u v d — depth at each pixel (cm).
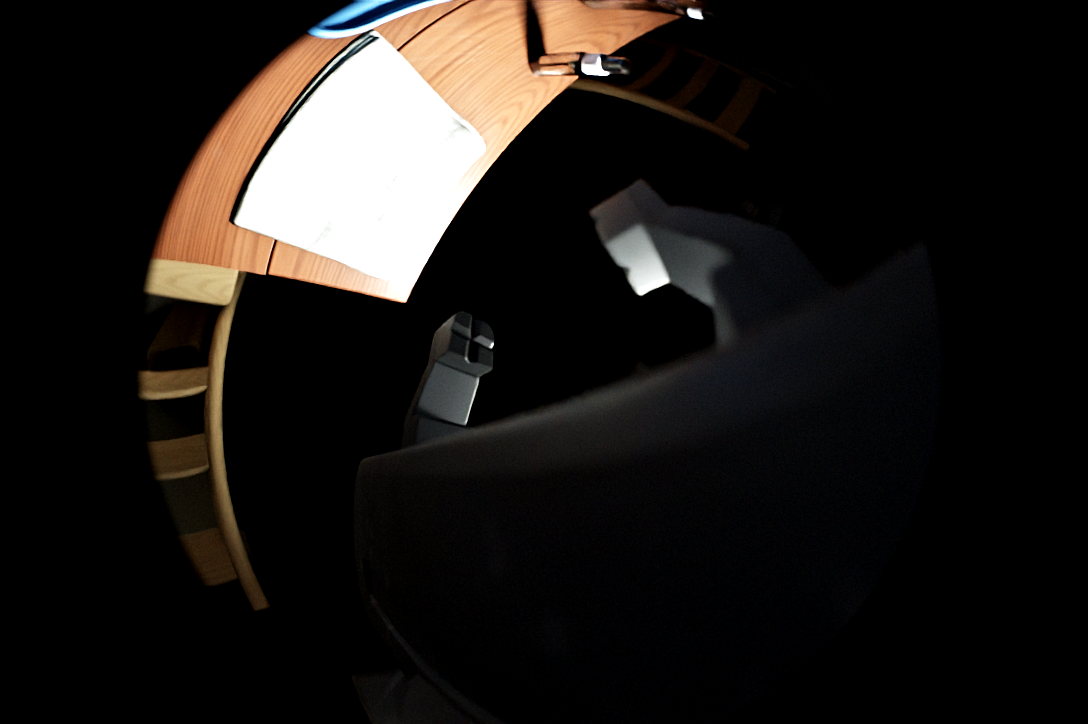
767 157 68.5
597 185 141.2
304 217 10.6
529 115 17.9
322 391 87.6
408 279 23.1
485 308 149.7
